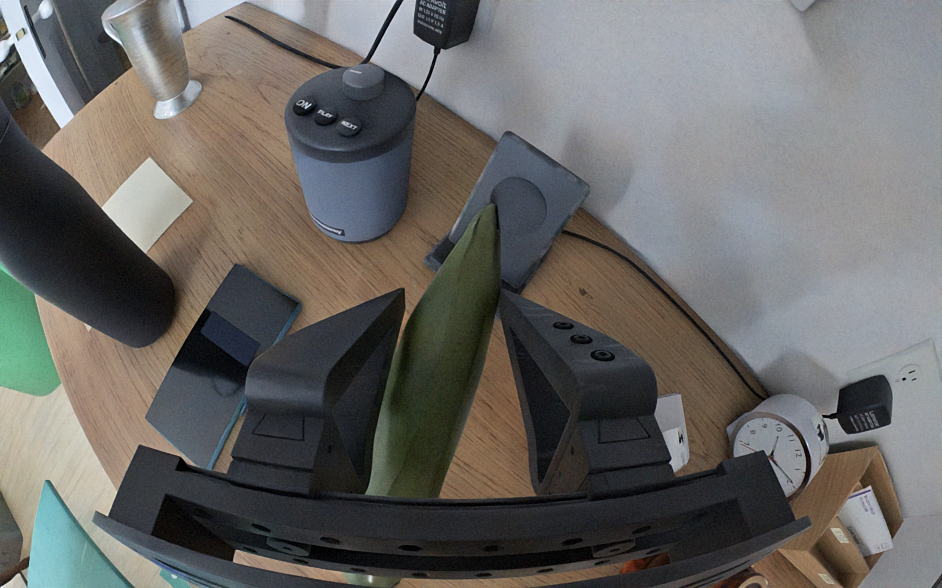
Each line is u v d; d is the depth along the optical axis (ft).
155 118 0.980
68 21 1.407
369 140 0.624
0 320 1.243
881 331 0.588
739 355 1.111
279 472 0.198
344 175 0.680
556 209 0.807
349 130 0.607
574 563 0.231
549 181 0.779
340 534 0.174
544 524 0.186
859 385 0.696
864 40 0.262
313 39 1.269
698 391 1.018
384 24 0.824
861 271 0.577
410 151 0.779
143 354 0.725
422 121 1.173
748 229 0.802
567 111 0.953
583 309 1.031
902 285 0.474
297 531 0.177
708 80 0.617
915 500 0.573
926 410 0.487
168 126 0.979
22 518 1.359
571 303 1.030
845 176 0.494
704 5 0.489
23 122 3.019
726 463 0.210
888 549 0.636
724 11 0.468
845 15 0.261
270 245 0.911
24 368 1.641
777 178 0.648
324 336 0.294
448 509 0.201
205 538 0.198
